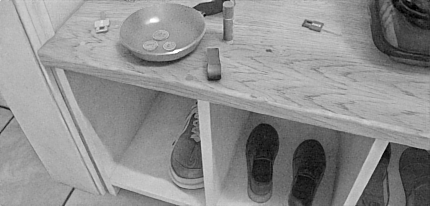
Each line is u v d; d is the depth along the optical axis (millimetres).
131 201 897
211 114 577
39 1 548
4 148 1011
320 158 839
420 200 772
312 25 592
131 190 853
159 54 510
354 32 585
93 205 889
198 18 576
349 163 674
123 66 541
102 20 617
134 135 942
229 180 847
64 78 624
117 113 830
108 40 585
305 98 489
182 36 580
